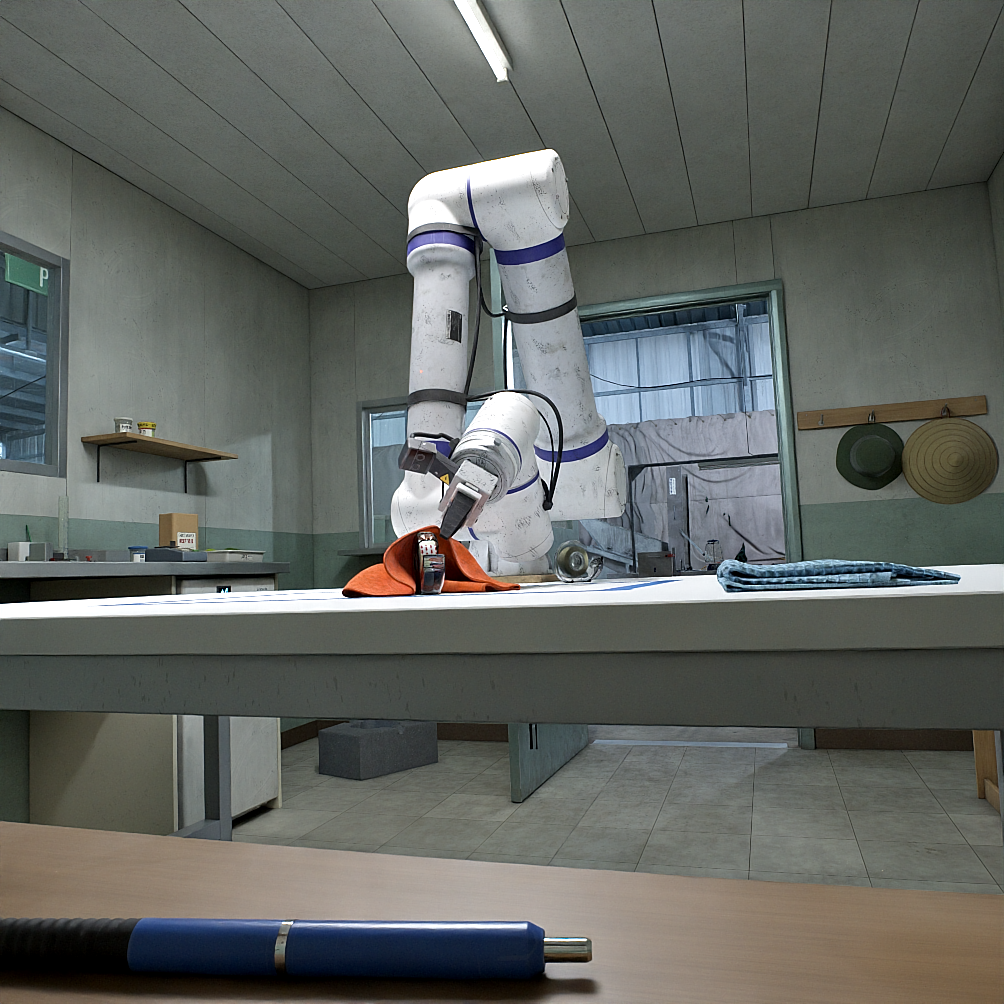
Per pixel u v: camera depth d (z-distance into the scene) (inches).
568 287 58.61
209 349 142.85
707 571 273.83
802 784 116.46
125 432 111.59
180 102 105.72
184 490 134.24
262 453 156.31
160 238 132.38
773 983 5.65
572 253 158.89
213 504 141.20
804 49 99.80
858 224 142.85
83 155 118.37
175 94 103.91
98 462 116.53
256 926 6.12
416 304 55.14
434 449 43.83
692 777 123.23
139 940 6.10
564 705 21.35
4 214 104.01
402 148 119.97
